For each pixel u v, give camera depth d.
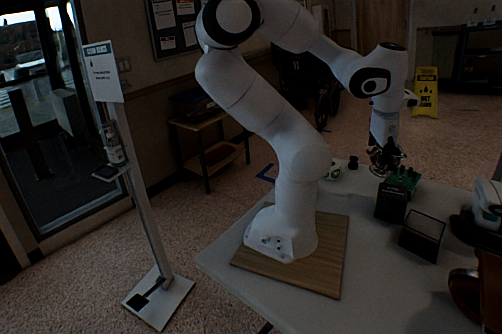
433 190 0.760
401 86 0.579
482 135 2.163
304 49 0.564
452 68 3.106
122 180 2.043
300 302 0.522
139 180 1.143
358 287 0.527
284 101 0.582
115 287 1.349
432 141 2.207
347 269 0.575
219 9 0.446
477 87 3.276
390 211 0.671
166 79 2.209
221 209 1.943
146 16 2.006
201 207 2.001
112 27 1.826
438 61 3.198
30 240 1.538
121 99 0.971
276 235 0.650
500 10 3.027
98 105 1.849
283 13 0.515
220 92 0.527
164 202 2.125
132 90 2.002
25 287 1.388
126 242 1.710
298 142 0.512
